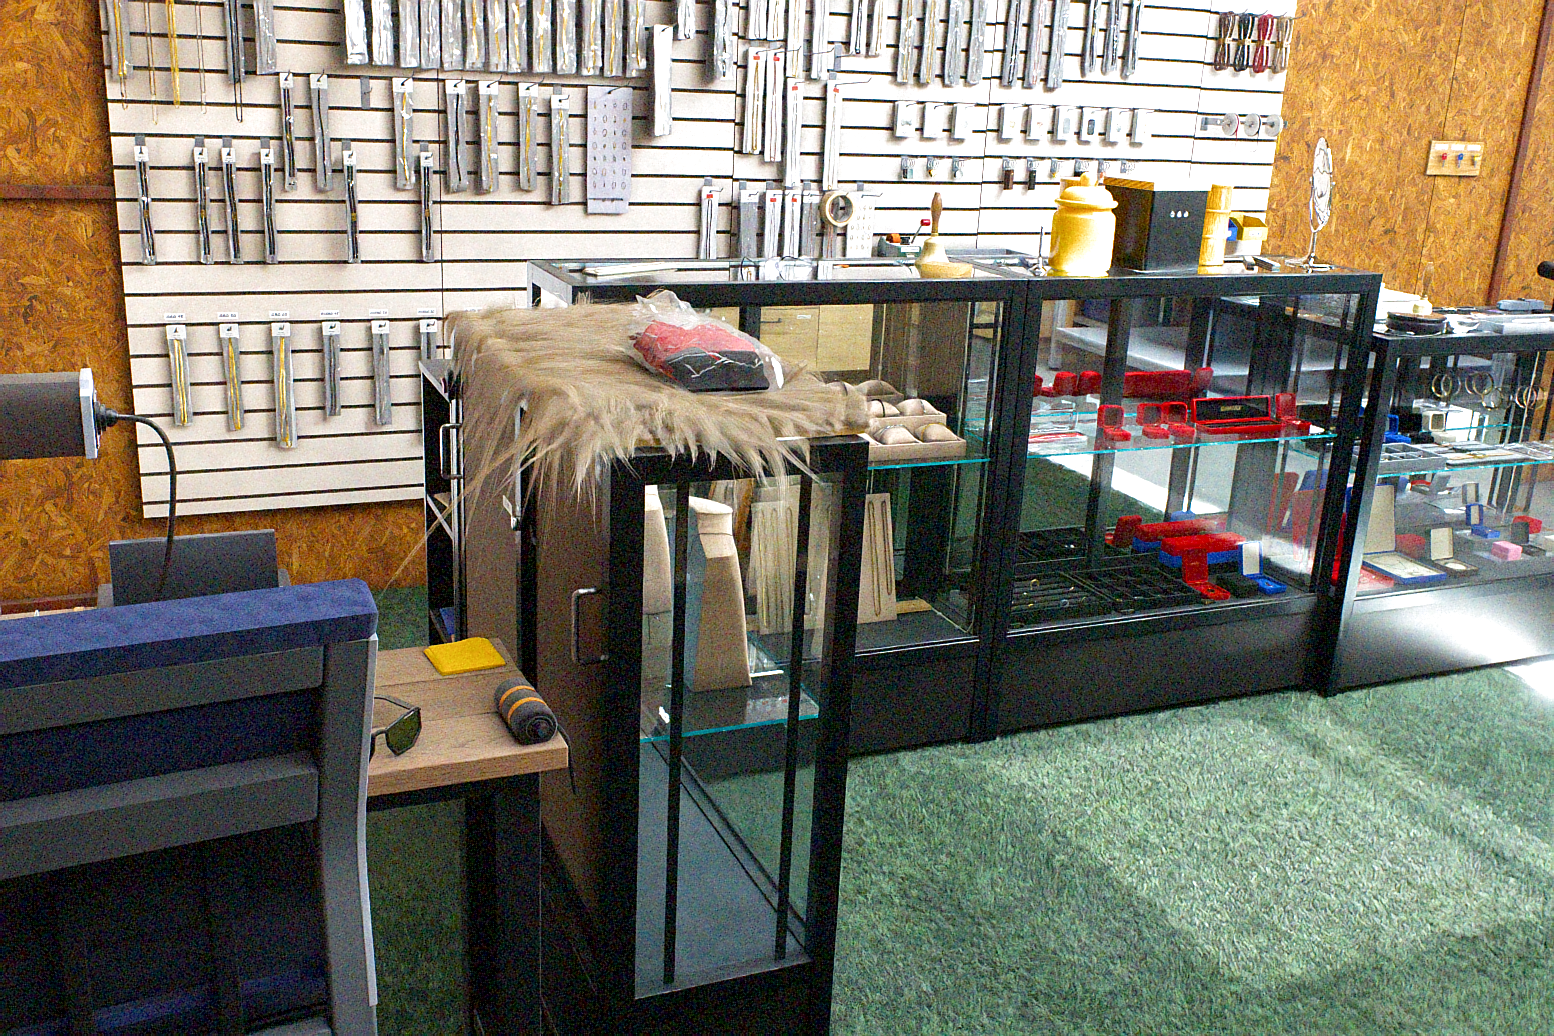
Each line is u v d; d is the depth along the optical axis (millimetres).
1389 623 3762
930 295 2993
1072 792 3182
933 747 3365
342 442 3975
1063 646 3415
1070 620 3464
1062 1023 2403
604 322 2464
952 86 4386
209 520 3935
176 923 1540
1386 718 3642
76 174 3567
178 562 1943
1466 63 5201
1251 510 3929
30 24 3437
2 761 1371
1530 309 4065
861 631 3333
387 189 3827
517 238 4001
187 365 3748
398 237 3874
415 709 1720
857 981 2490
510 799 1786
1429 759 3435
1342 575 3662
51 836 1408
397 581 4194
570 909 2194
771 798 3096
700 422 1800
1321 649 3754
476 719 1796
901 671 3250
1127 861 2916
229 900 1556
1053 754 3359
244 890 1573
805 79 4195
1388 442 3950
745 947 2120
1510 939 2711
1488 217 5462
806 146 4257
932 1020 2397
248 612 1375
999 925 2671
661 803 2519
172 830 1472
